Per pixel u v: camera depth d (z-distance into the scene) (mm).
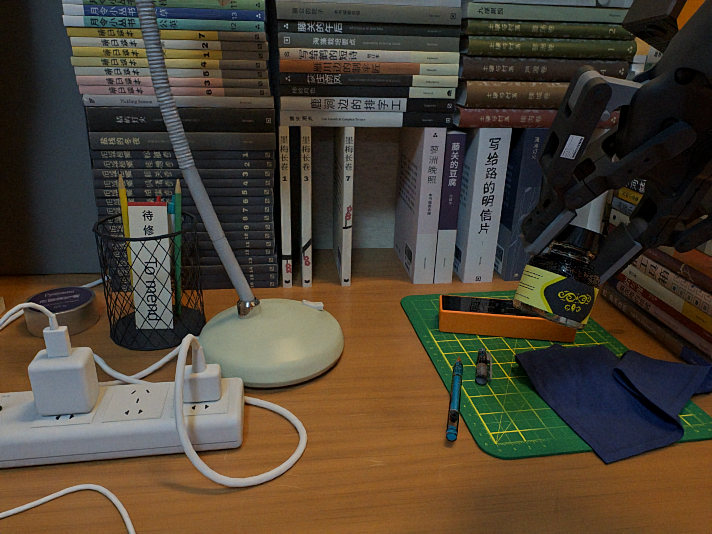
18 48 660
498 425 461
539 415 475
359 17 606
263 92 624
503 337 602
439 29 625
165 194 651
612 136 300
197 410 422
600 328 628
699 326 548
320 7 597
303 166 660
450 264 735
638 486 404
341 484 398
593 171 310
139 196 648
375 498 387
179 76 608
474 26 619
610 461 424
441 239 720
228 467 411
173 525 361
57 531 354
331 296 697
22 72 667
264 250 697
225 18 590
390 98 643
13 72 666
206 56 604
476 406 484
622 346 590
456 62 637
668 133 267
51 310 577
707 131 272
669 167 286
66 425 403
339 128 708
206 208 497
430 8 612
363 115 647
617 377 482
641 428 460
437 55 632
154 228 578
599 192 296
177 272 611
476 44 627
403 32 622
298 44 611
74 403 407
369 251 853
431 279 741
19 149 690
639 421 467
